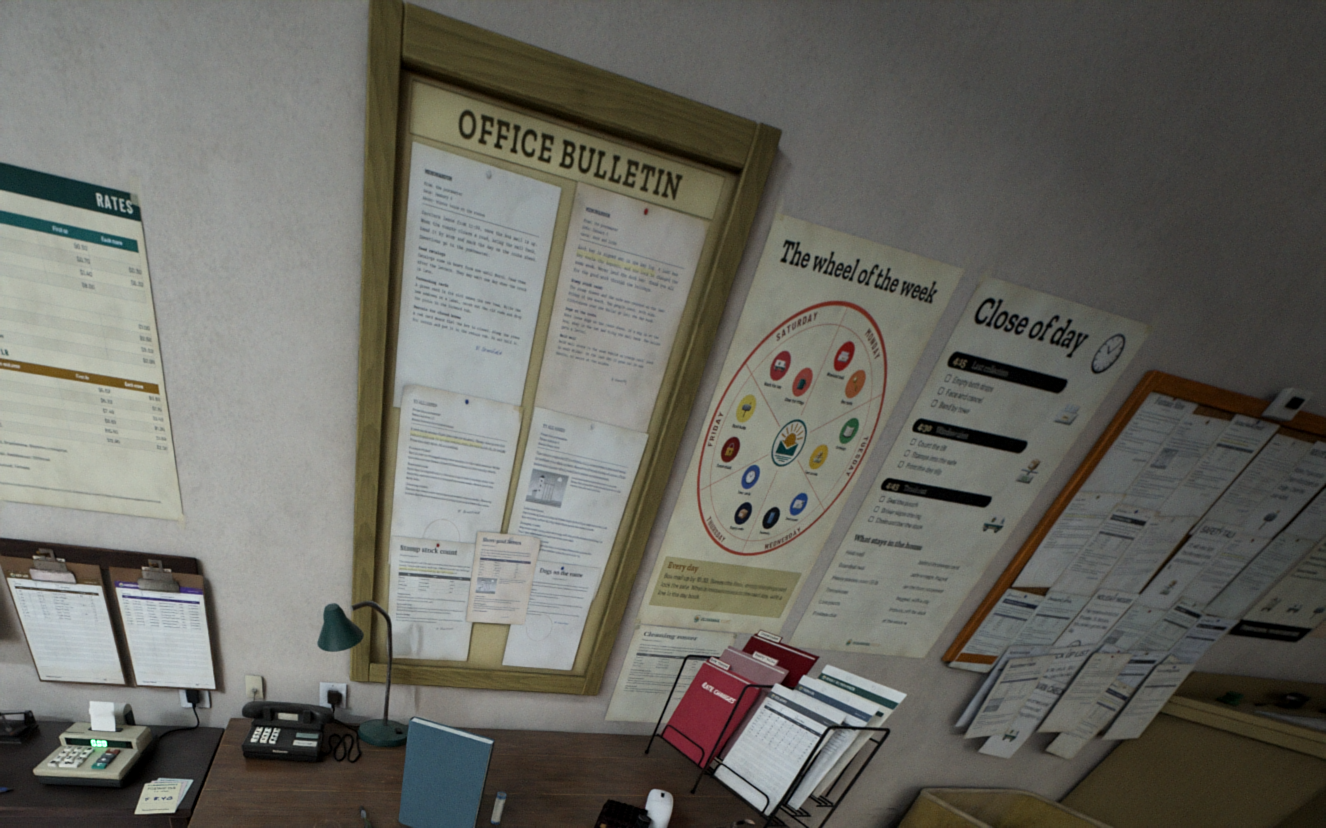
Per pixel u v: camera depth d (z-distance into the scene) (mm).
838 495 1470
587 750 1647
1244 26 1049
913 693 1958
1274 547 1800
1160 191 1184
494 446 1249
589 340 1160
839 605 1680
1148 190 1179
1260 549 1801
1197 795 2104
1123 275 1270
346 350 1116
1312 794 1862
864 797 2268
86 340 1040
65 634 1334
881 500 1498
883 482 1469
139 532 1249
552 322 1131
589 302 1122
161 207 956
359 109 927
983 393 1374
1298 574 1920
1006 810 2413
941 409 1380
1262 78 1099
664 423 1268
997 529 1612
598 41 926
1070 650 1919
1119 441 1498
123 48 850
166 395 1111
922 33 983
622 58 942
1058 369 1369
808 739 1178
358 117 932
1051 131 1094
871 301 1215
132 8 830
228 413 1146
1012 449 1473
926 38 988
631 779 1504
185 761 1360
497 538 1370
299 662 1502
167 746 1417
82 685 1440
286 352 1102
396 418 1189
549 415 1230
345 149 951
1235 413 1505
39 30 827
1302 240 1288
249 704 1398
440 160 967
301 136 934
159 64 865
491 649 1560
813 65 984
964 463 1474
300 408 1161
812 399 1315
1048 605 1792
